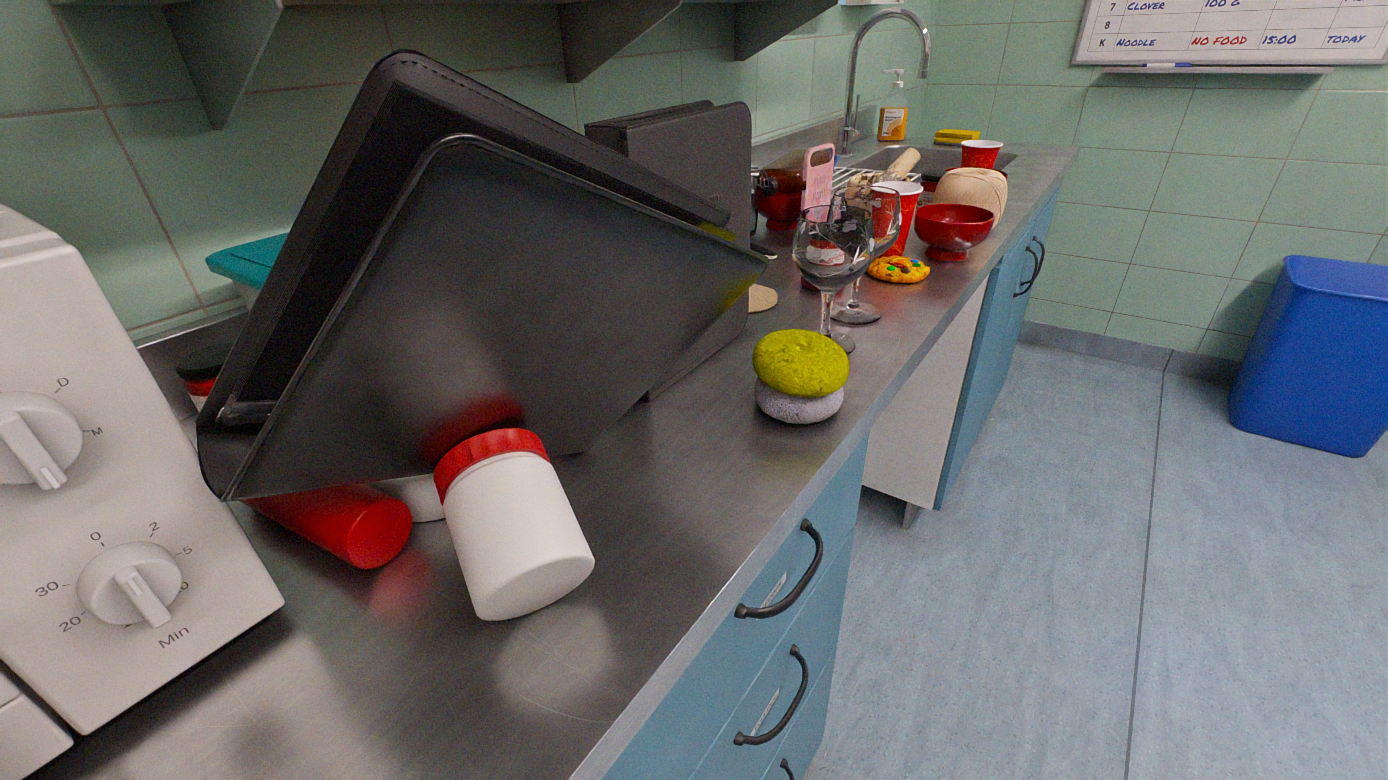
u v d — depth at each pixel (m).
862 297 0.854
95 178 0.556
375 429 0.337
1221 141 1.970
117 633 0.333
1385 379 1.731
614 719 0.347
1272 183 1.944
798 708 0.839
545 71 0.922
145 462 0.321
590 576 0.439
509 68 0.870
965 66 2.292
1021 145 1.755
